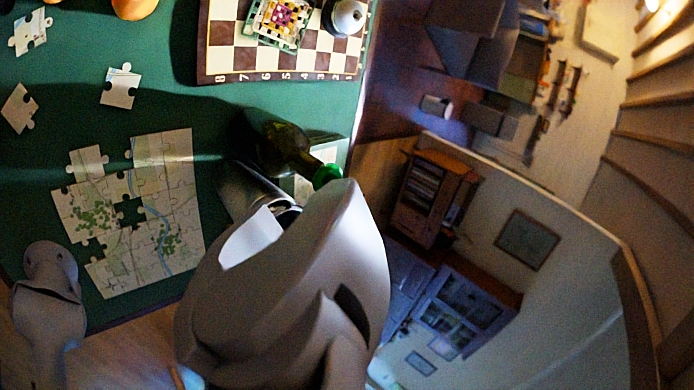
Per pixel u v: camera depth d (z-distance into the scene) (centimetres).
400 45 157.1
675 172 64.7
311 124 46.8
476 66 149.0
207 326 7.3
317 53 37.4
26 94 10.2
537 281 187.3
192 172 33.5
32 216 15.3
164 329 125.5
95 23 13.7
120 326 97.3
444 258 237.2
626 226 135.2
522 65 326.1
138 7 14.5
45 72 11.4
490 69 142.8
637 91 150.2
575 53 241.9
